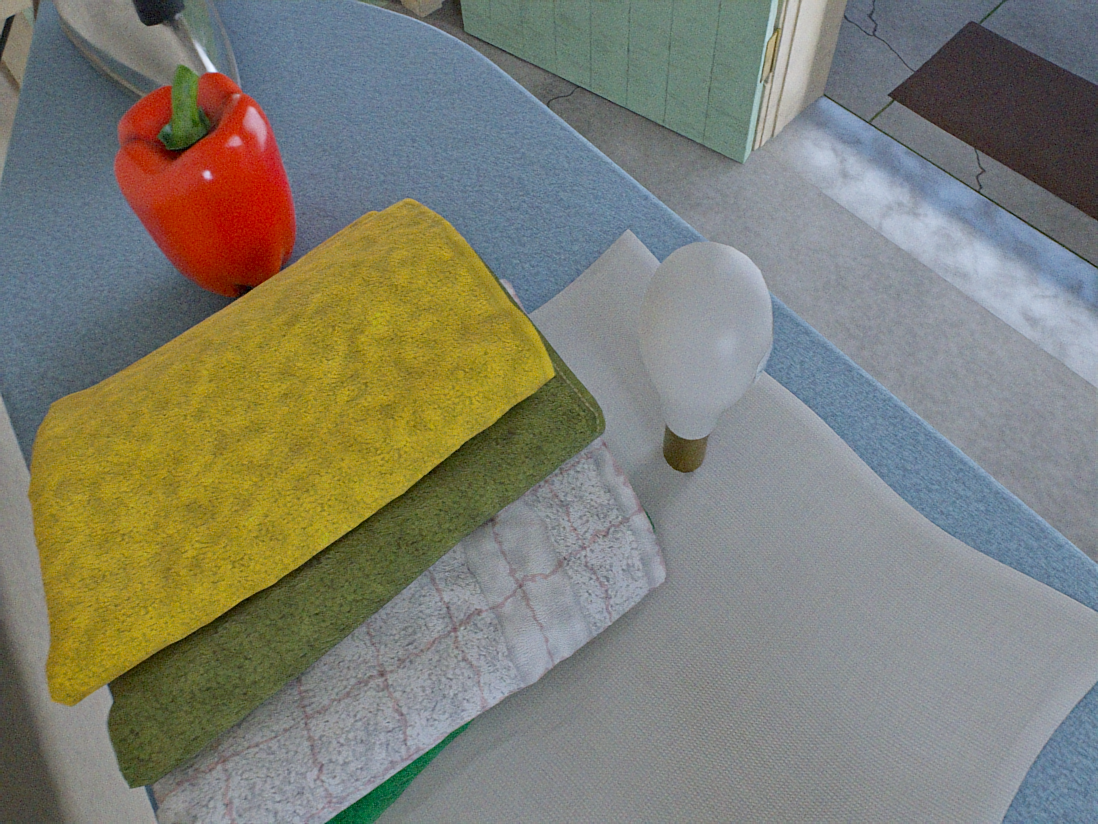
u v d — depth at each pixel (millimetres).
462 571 284
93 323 406
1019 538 313
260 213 362
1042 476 1308
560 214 431
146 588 248
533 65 2042
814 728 277
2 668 309
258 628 250
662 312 258
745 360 256
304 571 264
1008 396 1399
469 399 285
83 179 472
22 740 292
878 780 267
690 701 285
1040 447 1338
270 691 251
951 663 287
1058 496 1286
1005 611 296
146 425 289
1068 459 1323
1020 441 1347
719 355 252
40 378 388
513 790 272
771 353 370
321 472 271
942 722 276
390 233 354
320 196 451
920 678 284
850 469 333
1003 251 1583
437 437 280
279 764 243
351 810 258
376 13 556
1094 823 257
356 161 466
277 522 262
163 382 304
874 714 279
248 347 308
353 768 244
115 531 265
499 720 285
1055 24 2009
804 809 263
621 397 360
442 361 294
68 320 408
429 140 474
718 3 1553
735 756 274
